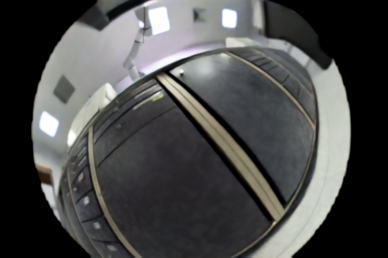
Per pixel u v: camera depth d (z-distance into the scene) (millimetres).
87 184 190
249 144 219
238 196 166
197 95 309
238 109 262
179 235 130
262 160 197
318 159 130
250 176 189
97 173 211
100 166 219
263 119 237
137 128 263
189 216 154
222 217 146
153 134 246
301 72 446
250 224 124
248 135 228
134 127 266
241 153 216
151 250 99
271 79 337
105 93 423
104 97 400
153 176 198
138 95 330
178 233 133
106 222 133
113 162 219
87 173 212
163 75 386
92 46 505
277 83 325
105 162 222
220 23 1405
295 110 241
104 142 258
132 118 282
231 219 141
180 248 108
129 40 957
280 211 120
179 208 164
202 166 205
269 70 384
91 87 1075
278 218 110
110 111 319
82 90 924
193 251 101
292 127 210
